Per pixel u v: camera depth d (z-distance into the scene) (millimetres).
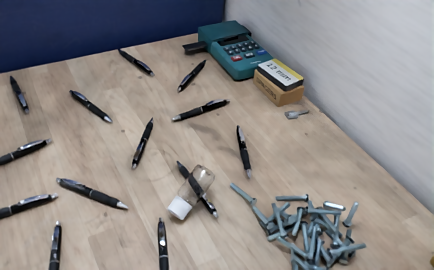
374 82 753
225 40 999
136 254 603
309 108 883
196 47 994
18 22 896
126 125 807
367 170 758
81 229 628
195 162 746
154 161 741
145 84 909
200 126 819
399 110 721
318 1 823
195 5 1084
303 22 882
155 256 603
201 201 673
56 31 949
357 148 800
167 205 672
